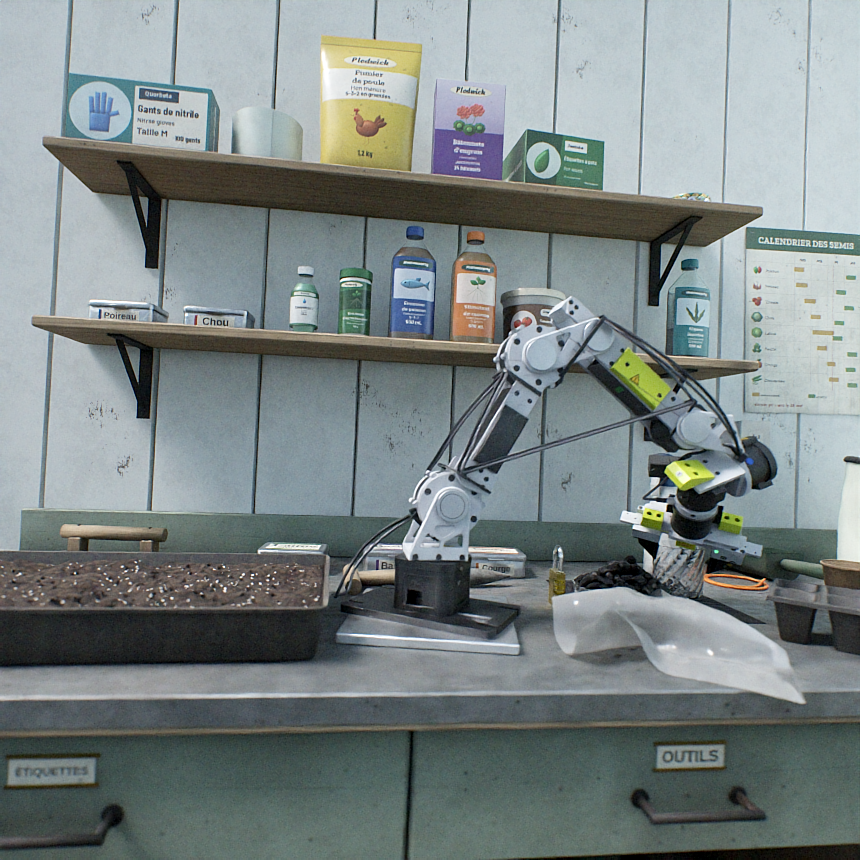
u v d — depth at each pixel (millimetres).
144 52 1176
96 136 1000
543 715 570
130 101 1009
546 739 601
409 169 1086
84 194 1157
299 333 1016
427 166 1242
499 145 1088
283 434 1196
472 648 669
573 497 1268
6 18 1146
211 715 532
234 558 868
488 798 593
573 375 1273
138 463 1160
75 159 1016
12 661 574
